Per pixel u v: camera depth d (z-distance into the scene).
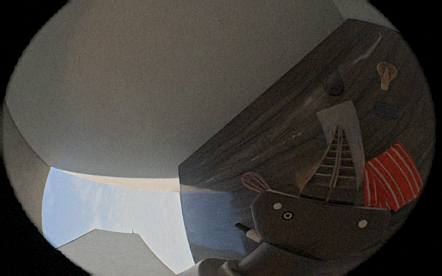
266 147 0.490
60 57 0.194
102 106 0.536
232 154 0.632
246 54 0.482
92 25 0.168
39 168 0.595
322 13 0.230
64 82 0.314
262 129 0.539
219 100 0.690
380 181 0.118
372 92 0.190
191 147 1.027
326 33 0.344
